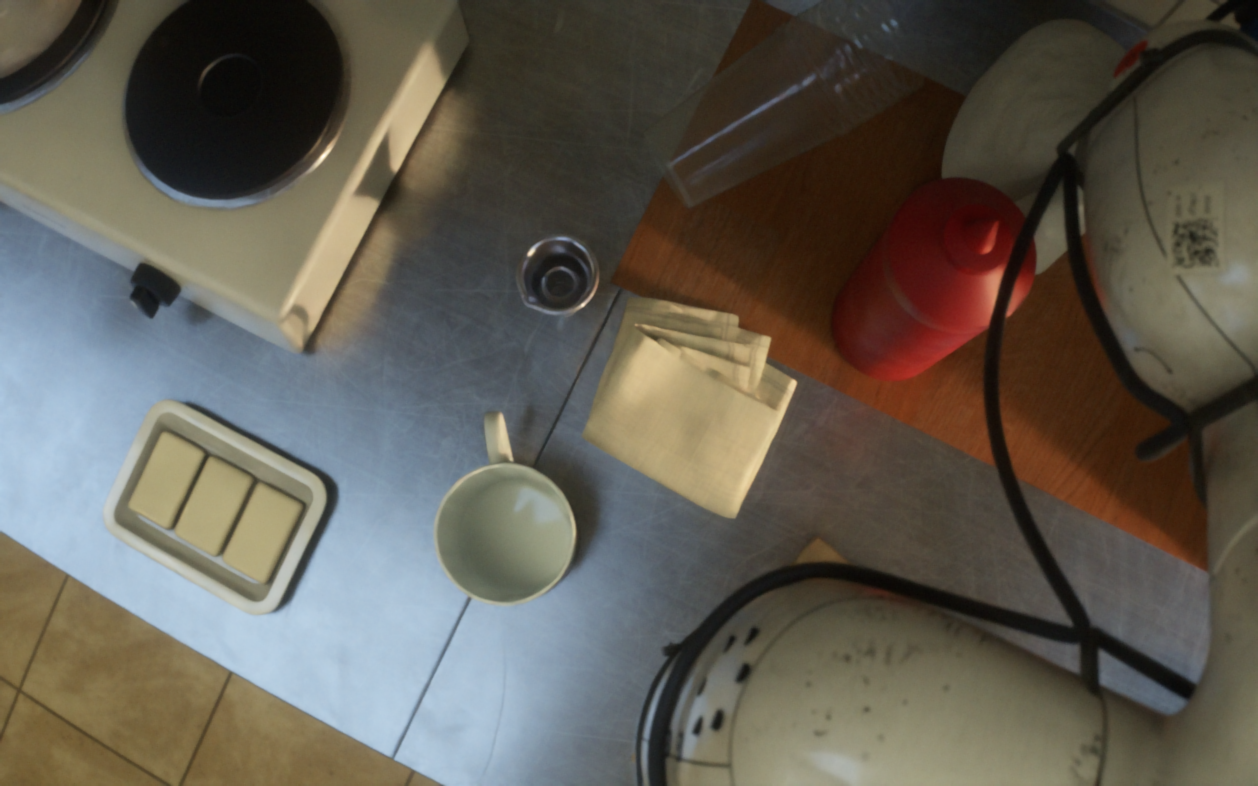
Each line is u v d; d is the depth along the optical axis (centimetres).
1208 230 27.5
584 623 73.6
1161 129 31.1
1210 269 27.4
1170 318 28.5
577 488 74.8
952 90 78.1
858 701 25.1
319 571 74.1
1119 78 36.9
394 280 76.8
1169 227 28.3
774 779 25.4
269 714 160.4
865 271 64.4
